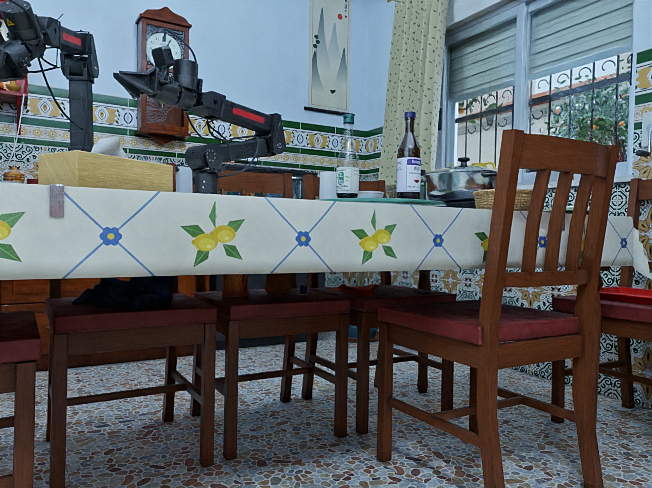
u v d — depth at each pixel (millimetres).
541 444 1777
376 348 3222
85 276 865
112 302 1522
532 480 1513
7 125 2828
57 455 1362
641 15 2238
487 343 1275
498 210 1248
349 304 1782
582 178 1371
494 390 1281
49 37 1247
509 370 2753
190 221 955
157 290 1564
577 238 1381
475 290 3000
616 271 2305
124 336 1440
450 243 1265
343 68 3843
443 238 1254
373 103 3889
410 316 1495
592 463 1442
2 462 1580
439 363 2053
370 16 3932
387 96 3449
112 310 1450
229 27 3421
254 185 2115
